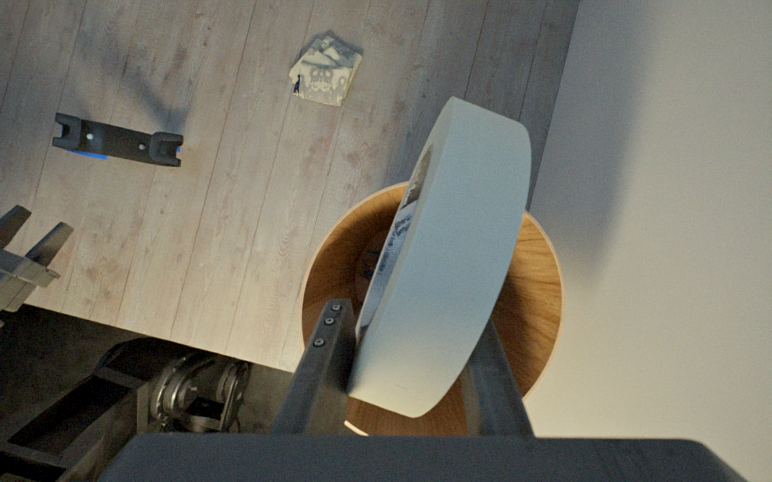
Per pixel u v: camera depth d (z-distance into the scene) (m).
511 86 0.626
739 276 0.226
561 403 0.383
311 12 0.636
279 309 0.626
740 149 0.247
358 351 0.115
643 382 0.281
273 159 0.632
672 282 0.276
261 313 0.627
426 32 0.631
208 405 1.115
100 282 0.633
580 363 0.367
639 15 0.420
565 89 0.592
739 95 0.258
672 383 0.255
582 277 0.403
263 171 0.632
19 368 1.409
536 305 0.371
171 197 0.634
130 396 0.644
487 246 0.085
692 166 0.285
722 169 0.257
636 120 0.375
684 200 0.285
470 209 0.086
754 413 0.198
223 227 0.631
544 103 0.625
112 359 0.730
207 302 0.629
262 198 0.631
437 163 0.092
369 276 0.592
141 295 0.632
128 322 0.631
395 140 0.628
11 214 0.481
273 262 0.628
